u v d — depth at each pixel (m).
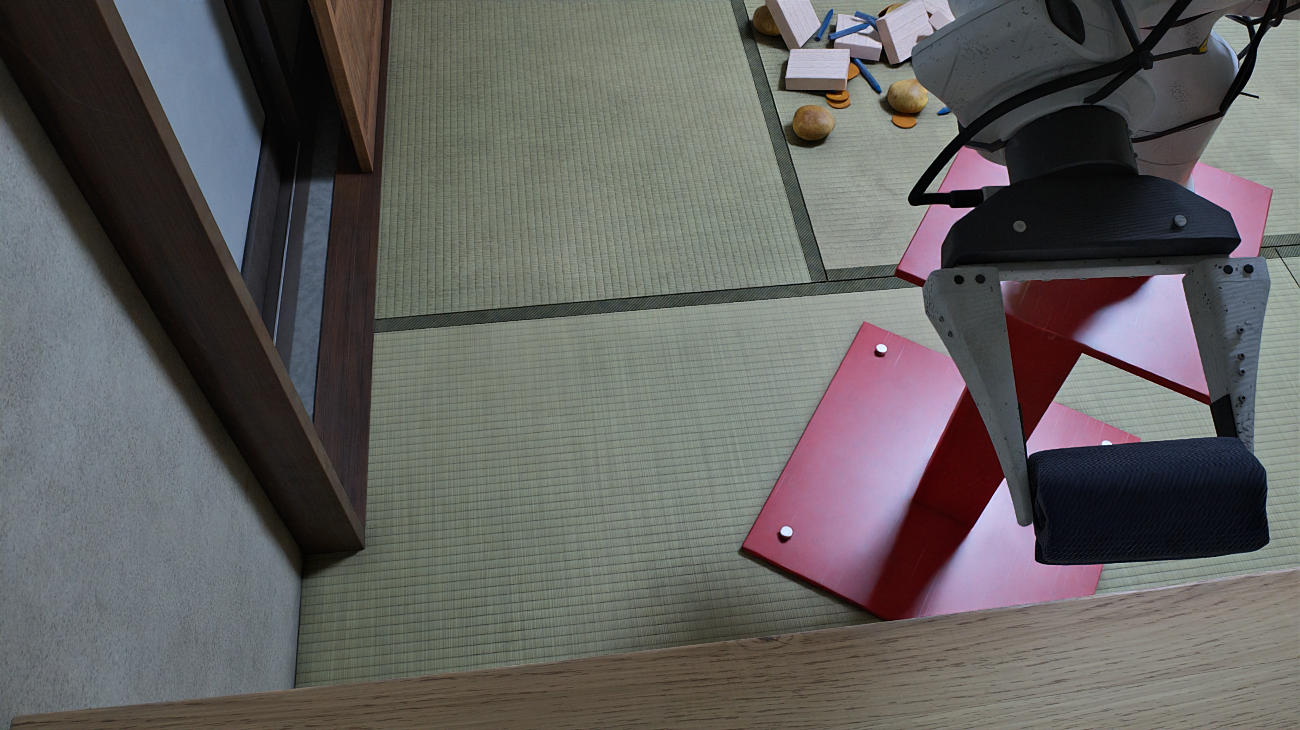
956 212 1.062
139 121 0.800
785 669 0.673
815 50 2.120
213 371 1.079
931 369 1.671
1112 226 0.445
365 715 0.648
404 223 1.852
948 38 0.437
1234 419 0.425
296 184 1.908
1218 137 2.060
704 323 1.732
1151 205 0.448
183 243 0.918
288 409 1.155
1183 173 0.927
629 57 2.154
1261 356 1.722
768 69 2.143
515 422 1.604
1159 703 0.664
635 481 1.547
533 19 2.226
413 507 1.511
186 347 1.041
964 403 1.297
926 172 0.466
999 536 1.493
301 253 1.806
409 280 1.772
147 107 0.793
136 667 0.877
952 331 0.443
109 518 0.855
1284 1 0.757
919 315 1.755
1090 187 0.452
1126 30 0.444
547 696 0.659
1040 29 0.417
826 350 1.704
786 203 1.907
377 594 1.428
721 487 1.545
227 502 1.158
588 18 2.233
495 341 1.698
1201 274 0.447
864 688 0.667
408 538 1.481
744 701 0.660
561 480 1.545
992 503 1.526
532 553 1.472
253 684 1.184
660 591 1.443
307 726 0.642
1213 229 0.444
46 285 0.781
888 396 1.637
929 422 1.609
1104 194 0.451
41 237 0.779
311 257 1.803
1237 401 0.426
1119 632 0.693
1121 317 0.983
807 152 1.992
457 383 1.645
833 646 0.684
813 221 1.881
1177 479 0.386
